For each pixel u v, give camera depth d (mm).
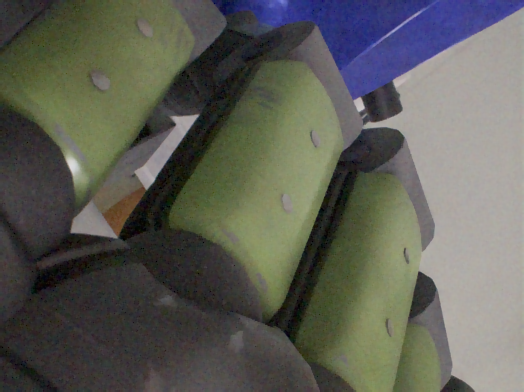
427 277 134
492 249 789
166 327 66
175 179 83
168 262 71
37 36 72
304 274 99
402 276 109
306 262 101
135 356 63
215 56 121
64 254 66
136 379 62
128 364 63
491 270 804
